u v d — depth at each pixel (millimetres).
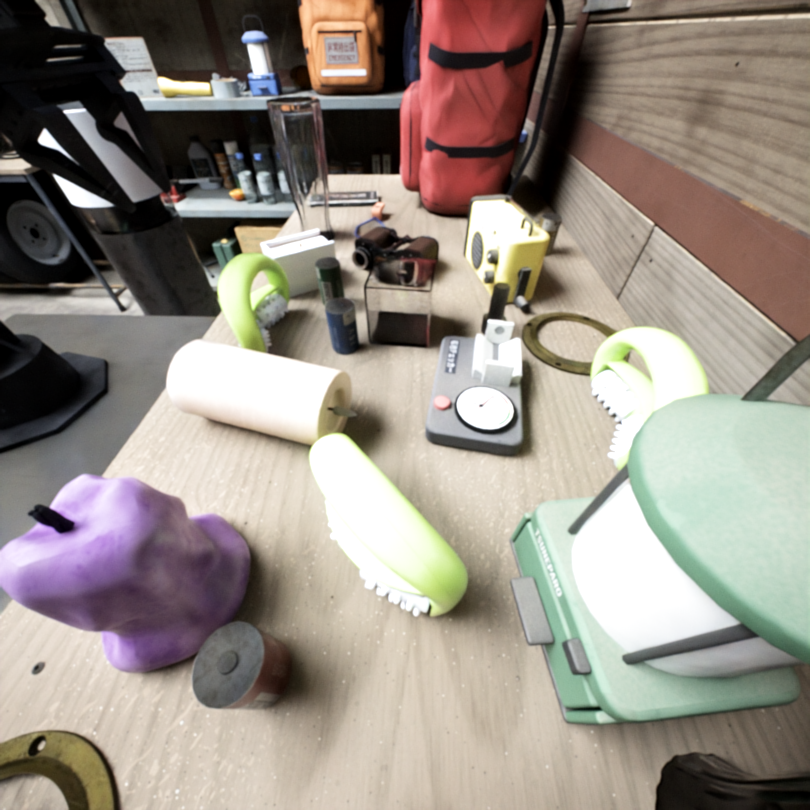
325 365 407
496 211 492
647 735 190
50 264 1968
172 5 1473
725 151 337
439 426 314
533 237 429
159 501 186
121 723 196
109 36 1552
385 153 1663
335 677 209
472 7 501
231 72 1619
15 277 1890
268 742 190
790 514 93
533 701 201
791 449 106
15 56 260
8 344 466
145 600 171
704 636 117
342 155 1841
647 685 155
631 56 494
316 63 1272
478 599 237
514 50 525
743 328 314
